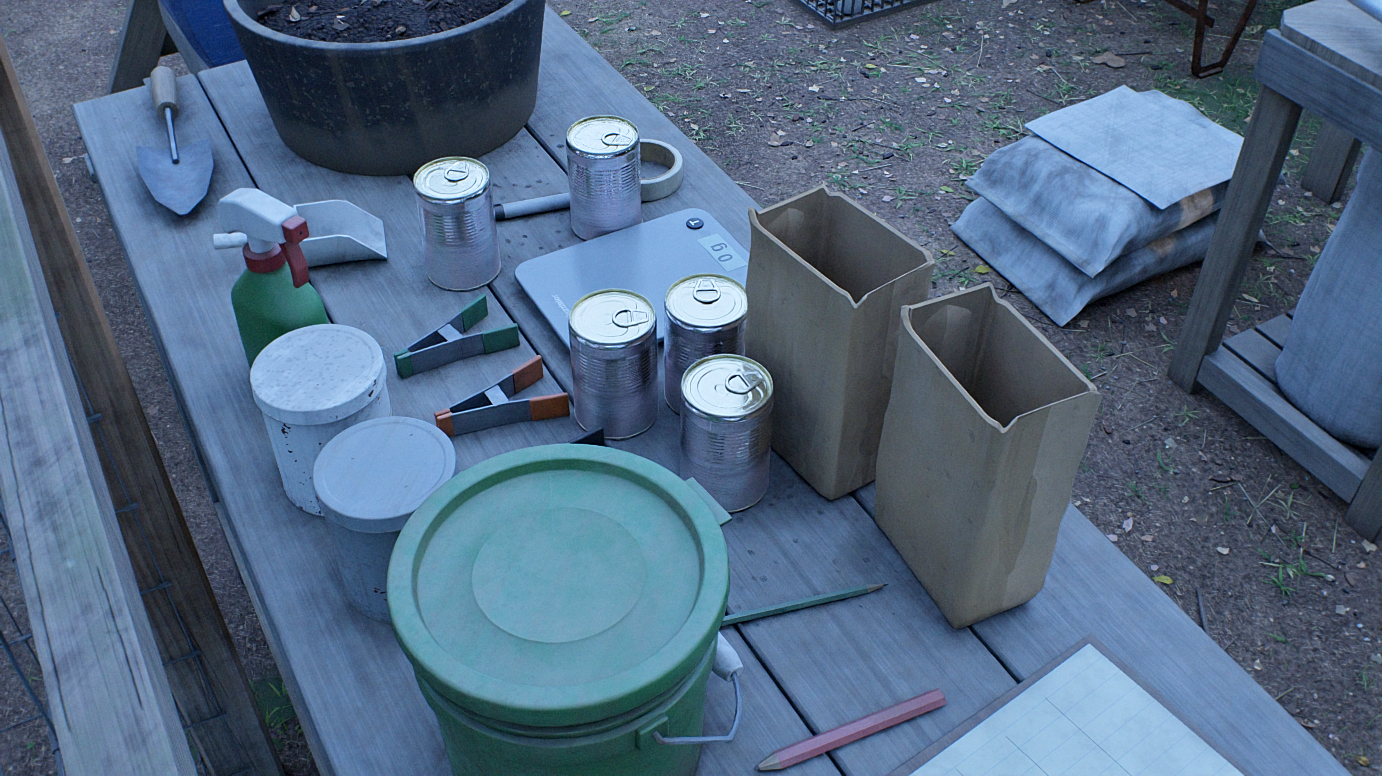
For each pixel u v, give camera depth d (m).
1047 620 0.987
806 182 2.921
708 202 1.398
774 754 0.895
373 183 1.430
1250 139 2.075
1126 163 2.525
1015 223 2.650
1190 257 2.628
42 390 0.634
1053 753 0.895
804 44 3.398
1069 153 2.562
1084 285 2.523
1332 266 2.145
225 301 1.277
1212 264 2.240
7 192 0.768
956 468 0.894
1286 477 2.241
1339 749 1.844
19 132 1.052
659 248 1.307
